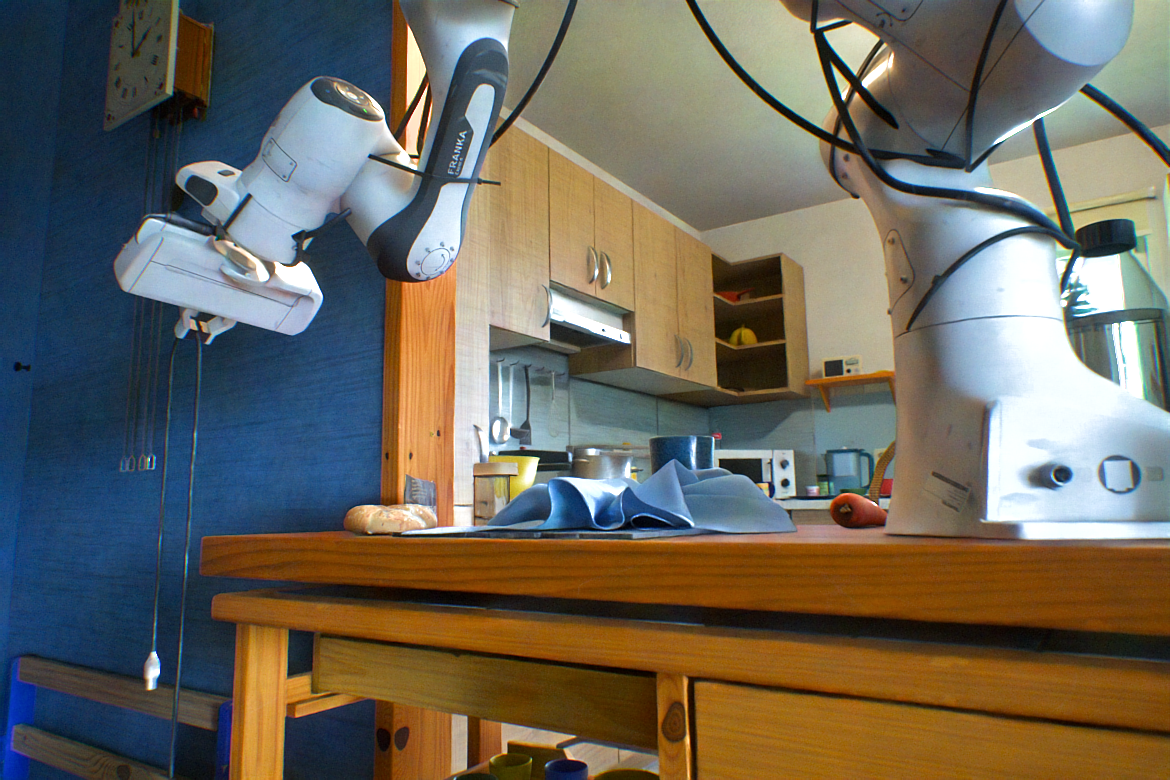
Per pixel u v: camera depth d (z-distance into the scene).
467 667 0.679
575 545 0.546
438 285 1.150
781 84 3.110
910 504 0.526
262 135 1.346
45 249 1.810
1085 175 3.644
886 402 4.019
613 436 3.688
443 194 0.756
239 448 1.273
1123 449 0.475
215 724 1.124
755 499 0.660
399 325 1.083
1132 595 0.366
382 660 0.739
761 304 4.203
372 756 1.020
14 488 1.751
